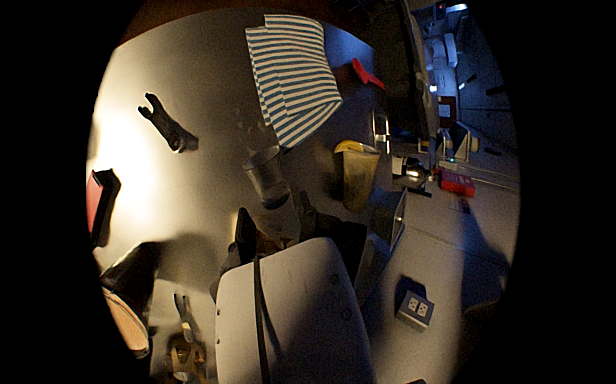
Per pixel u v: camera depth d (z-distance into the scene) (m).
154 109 0.087
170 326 0.109
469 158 0.730
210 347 0.163
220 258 0.184
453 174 0.591
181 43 0.091
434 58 3.291
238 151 0.186
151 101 0.081
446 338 0.112
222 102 0.158
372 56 0.369
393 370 0.141
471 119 1.890
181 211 0.140
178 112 0.119
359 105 0.337
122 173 0.066
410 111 0.669
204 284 0.165
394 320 0.258
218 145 0.166
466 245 0.261
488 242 0.174
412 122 0.789
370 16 1.539
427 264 0.340
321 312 0.052
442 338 0.121
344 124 0.307
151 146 0.098
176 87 0.108
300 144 0.246
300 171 0.254
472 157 0.714
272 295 0.064
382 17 0.538
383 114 0.420
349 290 0.058
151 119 0.086
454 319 0.130
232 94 0.164
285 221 0.250
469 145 0.675
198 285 0.158
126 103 0.055
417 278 0.325
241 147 0.187
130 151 0.073
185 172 0.140
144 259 0.078
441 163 0.831
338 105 0.279
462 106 2.679
